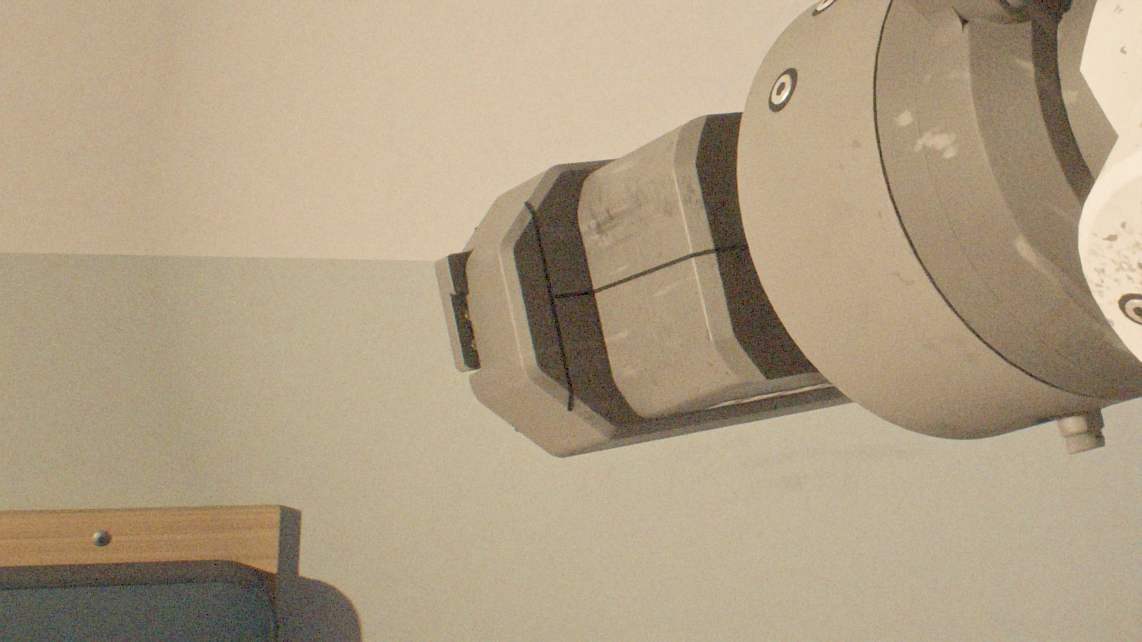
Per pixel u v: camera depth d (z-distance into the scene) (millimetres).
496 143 1327
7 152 1226
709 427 451
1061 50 335
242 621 1273
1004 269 339
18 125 1225
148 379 1276
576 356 418
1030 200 332
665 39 1355
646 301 410
